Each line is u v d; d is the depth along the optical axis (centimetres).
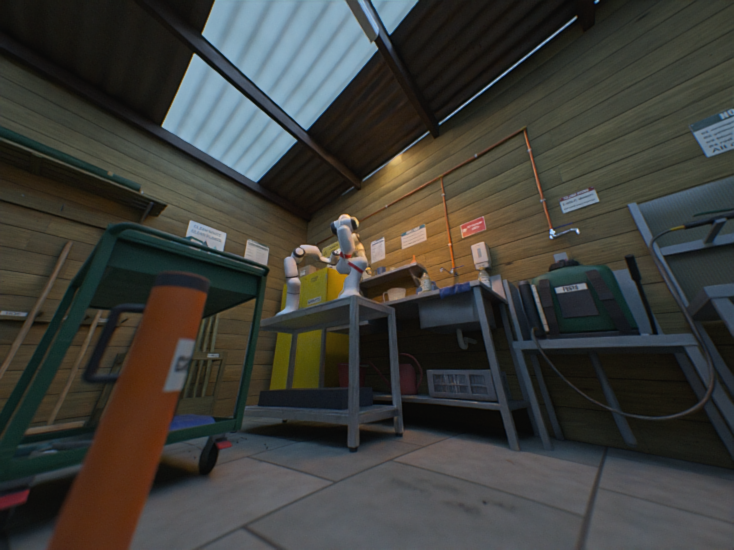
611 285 149.7
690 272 153.5
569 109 214.4
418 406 225.4
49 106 254.5
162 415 53.5
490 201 232.5
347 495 79.3
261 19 227.3
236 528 66.9
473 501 76.8
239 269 124.9
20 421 76.1
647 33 199.1
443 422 200.8
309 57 246.4
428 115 276.8
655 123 180.7
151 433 51.8
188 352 59.1
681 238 158.9
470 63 256.9
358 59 247.9
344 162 348.9
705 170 161.8
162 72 262.8
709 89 171.7
